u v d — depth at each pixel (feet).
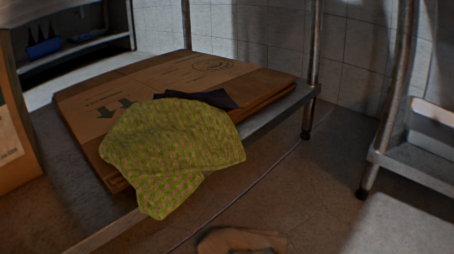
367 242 1.493
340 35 3.020
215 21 4.531
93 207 1.125
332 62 3.282
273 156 2.525
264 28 3.865
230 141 1.575
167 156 1.282
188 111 1.566
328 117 3.169
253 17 3.917
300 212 1.864
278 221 1.808
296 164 2.392
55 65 6.931
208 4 4.467
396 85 1.358
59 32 6.624
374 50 2.742
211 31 4.711
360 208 1.803
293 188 2.110
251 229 1.750
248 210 1.930
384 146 1.588
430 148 1.504
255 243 1.635
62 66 6.621
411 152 1.569
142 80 2.332
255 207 1.953
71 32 6.974
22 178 1.200
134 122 1.471
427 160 1.452
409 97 2.093
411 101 2.139
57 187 1.232
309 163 2.390
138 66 2.773
